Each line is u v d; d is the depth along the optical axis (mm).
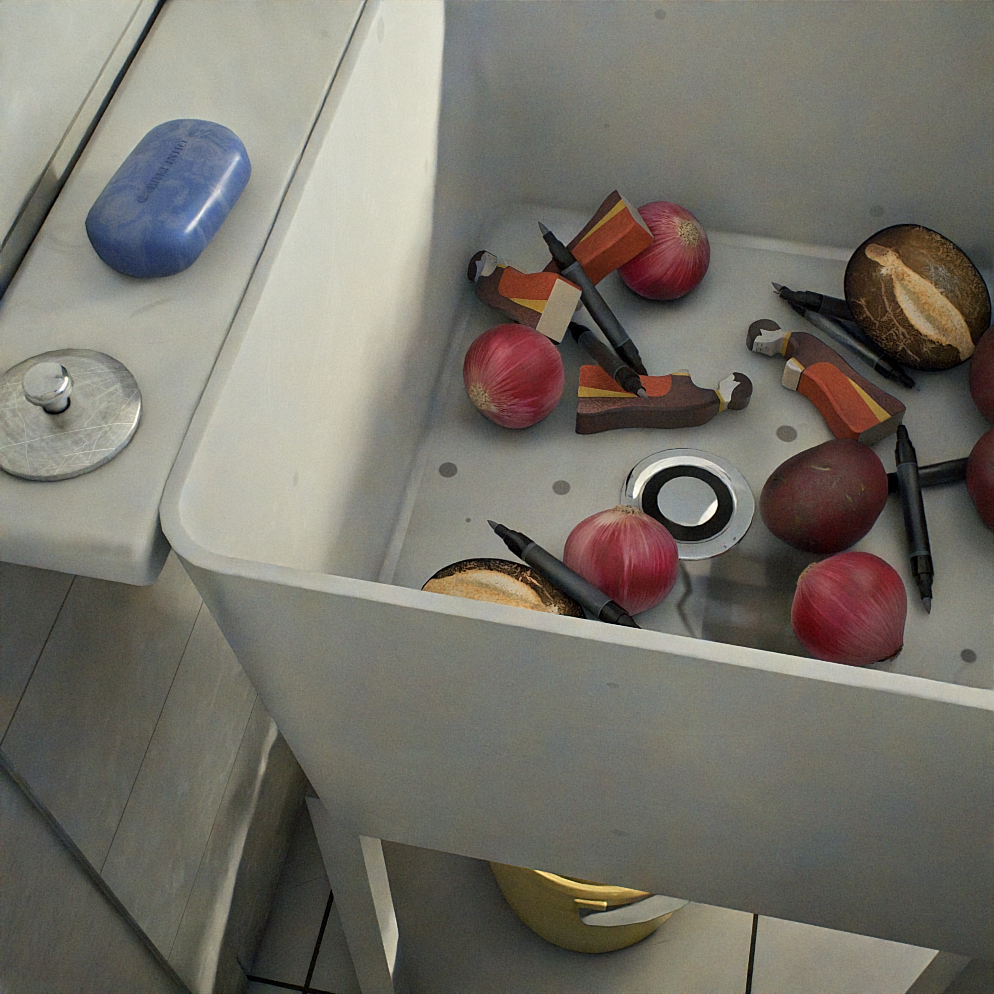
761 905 766
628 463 934
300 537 709
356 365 769
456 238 973
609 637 509
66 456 551
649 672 525
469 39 932
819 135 964
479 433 950
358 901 959
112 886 883
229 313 603
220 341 594
